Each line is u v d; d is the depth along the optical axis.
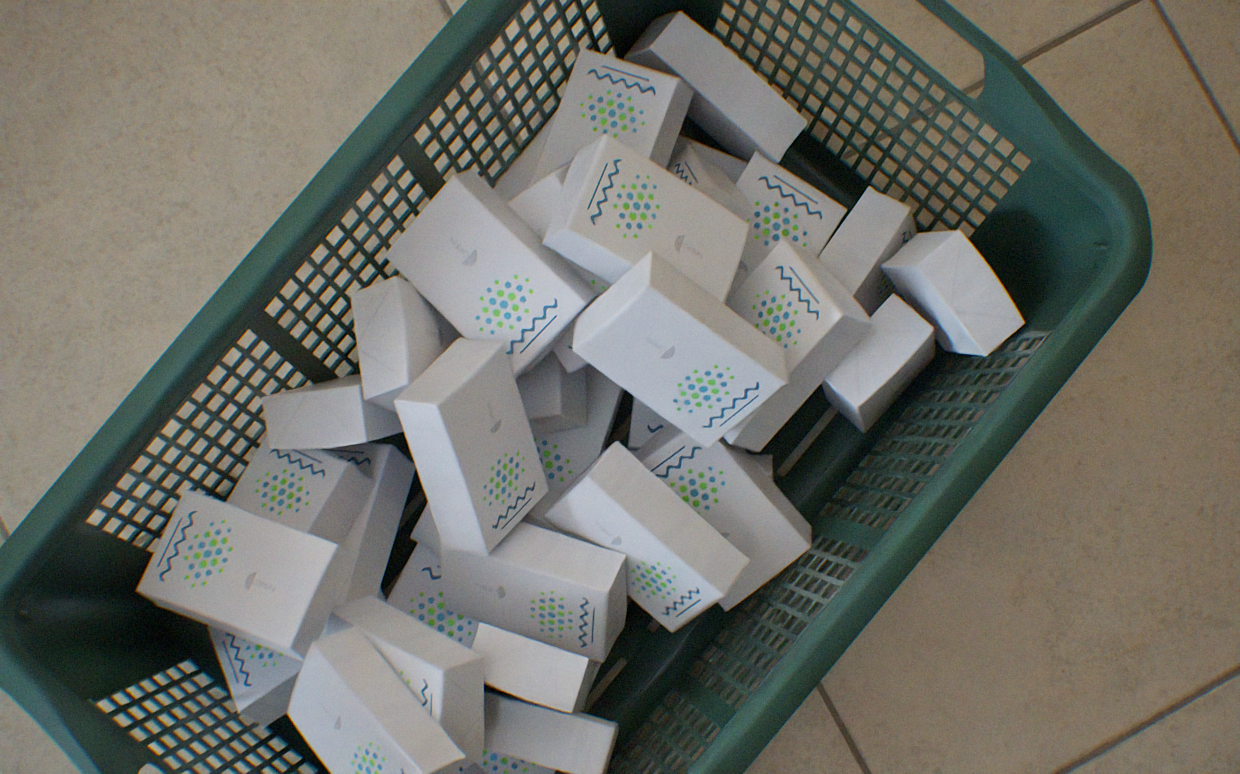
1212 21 1.605
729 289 1.445
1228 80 1.601
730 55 1.515
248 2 1.609
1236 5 1.606
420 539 1.535
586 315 1.433
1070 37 1.604
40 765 1.565
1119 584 1.572
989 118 1.380
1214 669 1.567
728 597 1.507
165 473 1.417
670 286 1.401
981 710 1.566
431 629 1.444
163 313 1.591
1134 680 1.567
